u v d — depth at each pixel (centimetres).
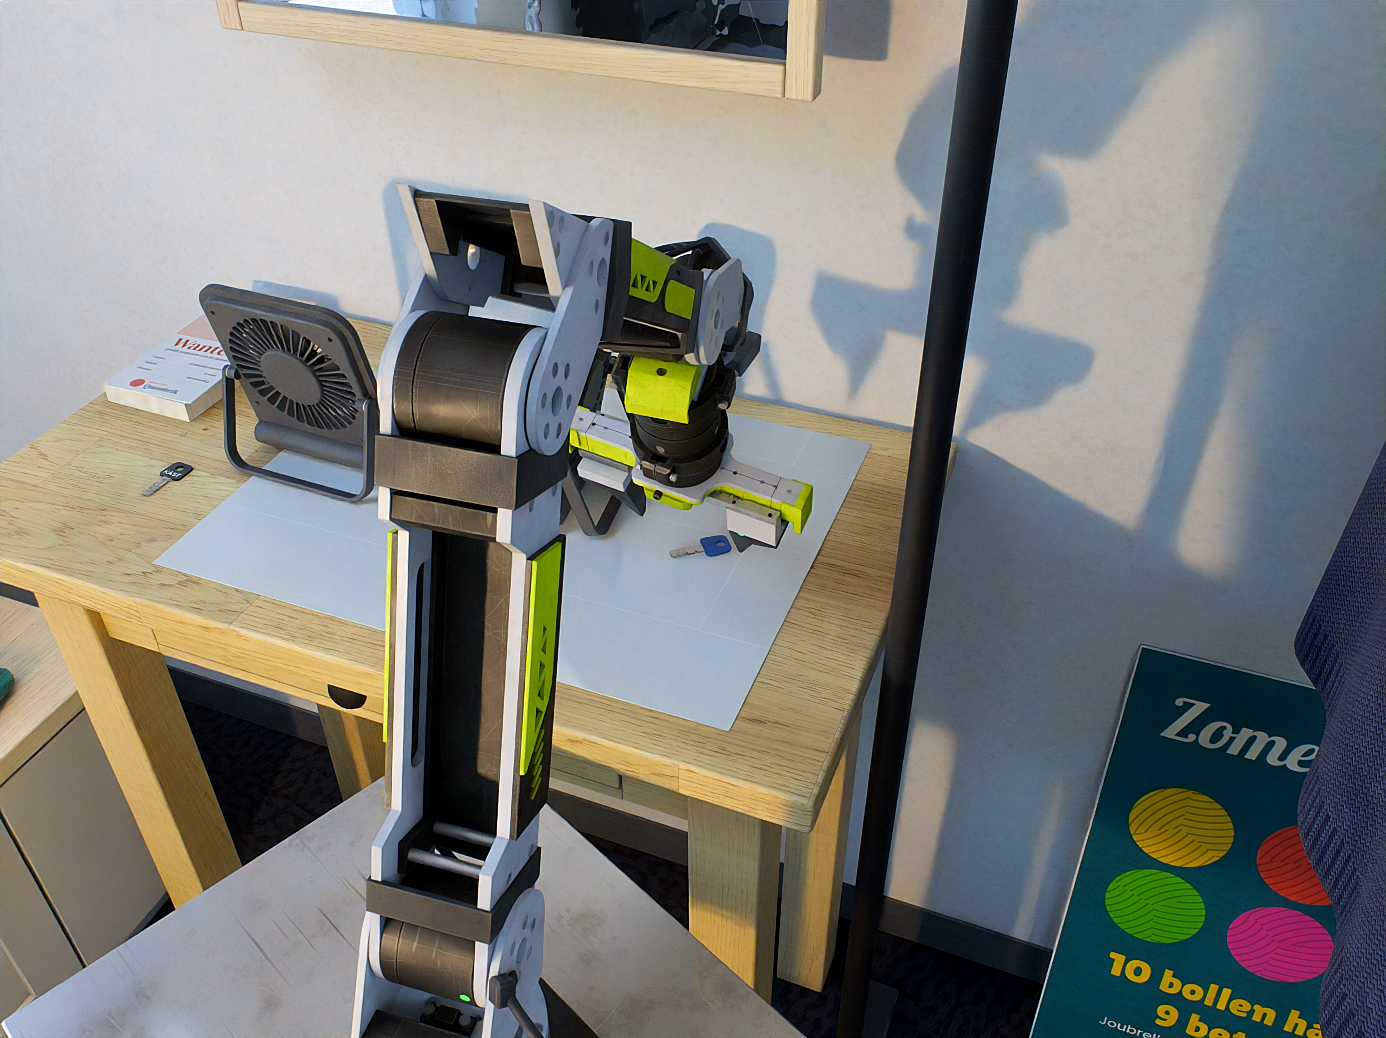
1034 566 117.8
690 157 106.4
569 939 72.3
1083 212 96.4
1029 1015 150.5
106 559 99.2
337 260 128.7
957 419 111.5
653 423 76.5
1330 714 86.6
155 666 119.4
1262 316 95.8
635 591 95.4
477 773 57.1
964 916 152.6
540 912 58.6
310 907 74.2
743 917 98.0
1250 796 120.8
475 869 55.0
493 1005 54.3
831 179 102.7
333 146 120.3
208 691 189.5
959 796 140.4
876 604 94.0
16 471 109.0
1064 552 115.6
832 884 139.3
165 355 120.8
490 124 112.1
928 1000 152.2
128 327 147.6
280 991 69.9
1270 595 109.9
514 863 55.2
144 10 119.4
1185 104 89.1
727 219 108.6
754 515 83.5
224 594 95.6
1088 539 113.7
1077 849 138.1
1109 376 103.5
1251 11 84.1
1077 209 96.4
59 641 114.1
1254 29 84.7
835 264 107.1
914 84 95.5
